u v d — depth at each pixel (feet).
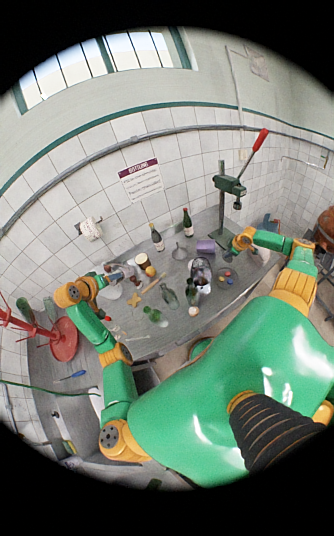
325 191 2.463
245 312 0.465
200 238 2.863
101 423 0.282
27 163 0.848
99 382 1.369
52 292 2.391
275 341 0.297
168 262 2.655
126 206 2.174
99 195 1.810
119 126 1.220
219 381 0.293
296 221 4.583
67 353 1.703
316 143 1.628
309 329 0.269
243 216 4.123
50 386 1.215
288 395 0.168
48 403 0.906
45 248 1.783
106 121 1.081
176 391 0.308
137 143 1.522
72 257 2.216
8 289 1.589
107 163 1.540
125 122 1.209
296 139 2.298
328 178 2.055
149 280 2.492
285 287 0.496
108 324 2.085
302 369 0.200
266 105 1.400
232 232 2.768
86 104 0.766
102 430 0.229
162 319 1.982
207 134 1.793
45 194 1.304
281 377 0.218
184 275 2.393
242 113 1.556
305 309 0.364
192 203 2.808
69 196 1.553
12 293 1.699
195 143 1.864
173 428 0.193
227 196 3.145
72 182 1.449
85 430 0.859
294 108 1.331
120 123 1.192
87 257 2.406
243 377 0.275
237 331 0.403
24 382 0.829
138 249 2.873
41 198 1.297
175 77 0.814
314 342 0.236
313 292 0.379
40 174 1.082
